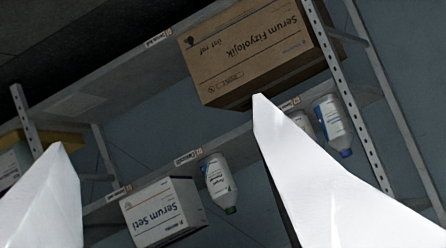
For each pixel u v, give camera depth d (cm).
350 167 376.3
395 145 370.5
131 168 410.5
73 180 19.6
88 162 418.3
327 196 15.1
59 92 371.3
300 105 336.6
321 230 14.3
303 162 16.2
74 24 353.3
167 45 361.5
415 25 370.7
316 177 15.7
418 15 370.5
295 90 386.4
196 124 401.0
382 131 372.7
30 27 341.7
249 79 346.4
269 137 17.3
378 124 373.4
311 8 335.4
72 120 395.9
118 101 396.2
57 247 17.9
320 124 336.0
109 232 403.1
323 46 333.0
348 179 15.4
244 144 355.8
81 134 413.8
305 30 340.6
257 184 389.6
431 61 367.6
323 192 15.2
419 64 369.2
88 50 379.5
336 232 14.1
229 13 350.9
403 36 372.1
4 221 16.8
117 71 366.1
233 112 395.4
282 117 17.9
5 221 16.8
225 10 351.5
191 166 355.9
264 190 388.4
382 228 13.9
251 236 389.1
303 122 339.1
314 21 334.7
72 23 351.9
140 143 409.7
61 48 368.0
